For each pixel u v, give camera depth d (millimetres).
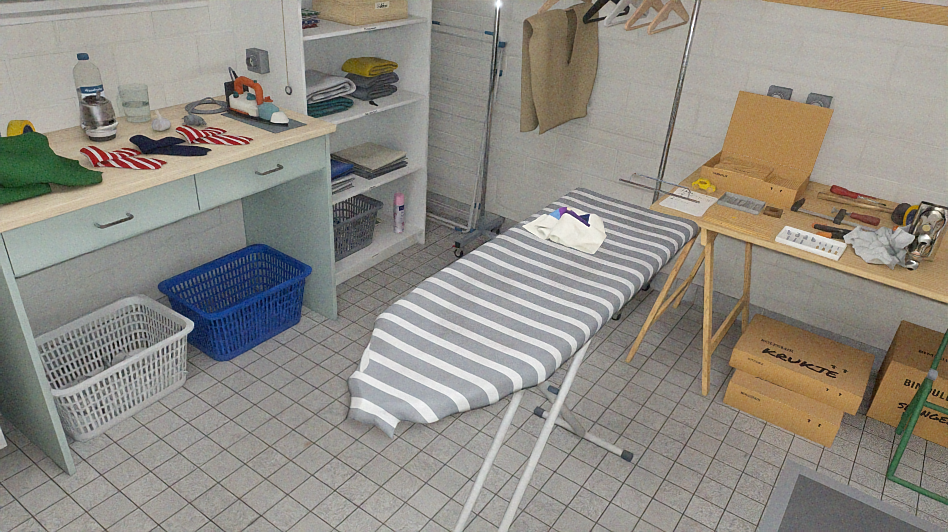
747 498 2227
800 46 2620
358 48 3303
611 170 3293
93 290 2596
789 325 2811
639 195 3256
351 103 2980
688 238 1913
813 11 2550
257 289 3157
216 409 2437
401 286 3264
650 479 2273
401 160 3360
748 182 2550
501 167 3674
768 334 2741
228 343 2773
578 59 3028
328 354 2759
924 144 2503
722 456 2390
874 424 2594
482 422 2464
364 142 3567
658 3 2715
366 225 3302
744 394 2581
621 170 3262
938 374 2442
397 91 3291
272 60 2644
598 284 1597
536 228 1823
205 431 2336
